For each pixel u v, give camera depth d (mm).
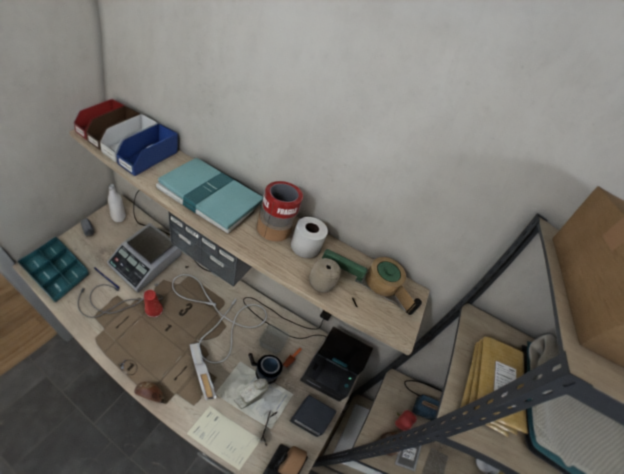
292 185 888
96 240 1261
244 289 1334
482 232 750
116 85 1105
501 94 562
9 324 1514
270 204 827
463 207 742
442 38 560
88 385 1440
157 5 808
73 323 946
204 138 1024
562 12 428
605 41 421
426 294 907
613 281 350
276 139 895
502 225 712
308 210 982
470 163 678
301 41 703
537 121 549
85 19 906
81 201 1337
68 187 1217
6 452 1141
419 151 724
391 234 888
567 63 462
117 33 949
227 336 1148
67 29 872
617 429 565
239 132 942
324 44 683
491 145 631
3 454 1134
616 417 311
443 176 728
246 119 904
